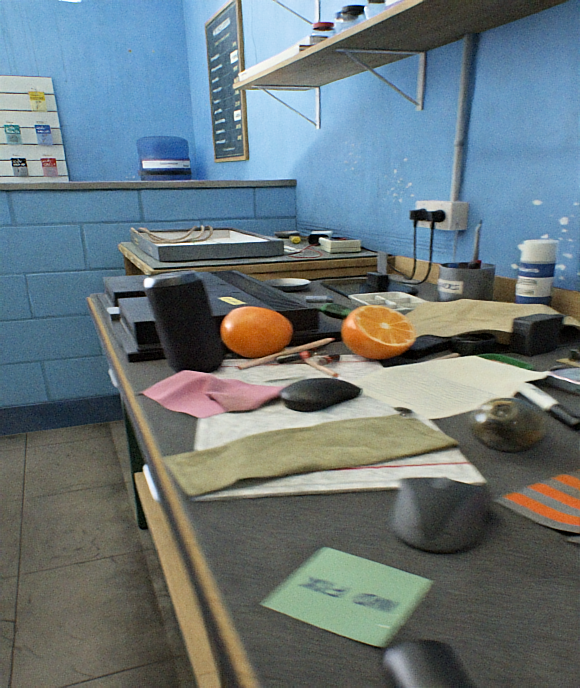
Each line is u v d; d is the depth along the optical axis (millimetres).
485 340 925
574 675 351
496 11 1161
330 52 1498
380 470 576
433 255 1609
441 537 454
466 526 461
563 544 468
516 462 598
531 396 743
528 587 421
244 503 530
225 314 996
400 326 908
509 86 1274
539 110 1210
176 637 1337
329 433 643
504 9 1150
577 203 1158
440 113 1495
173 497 562
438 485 483
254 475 549
